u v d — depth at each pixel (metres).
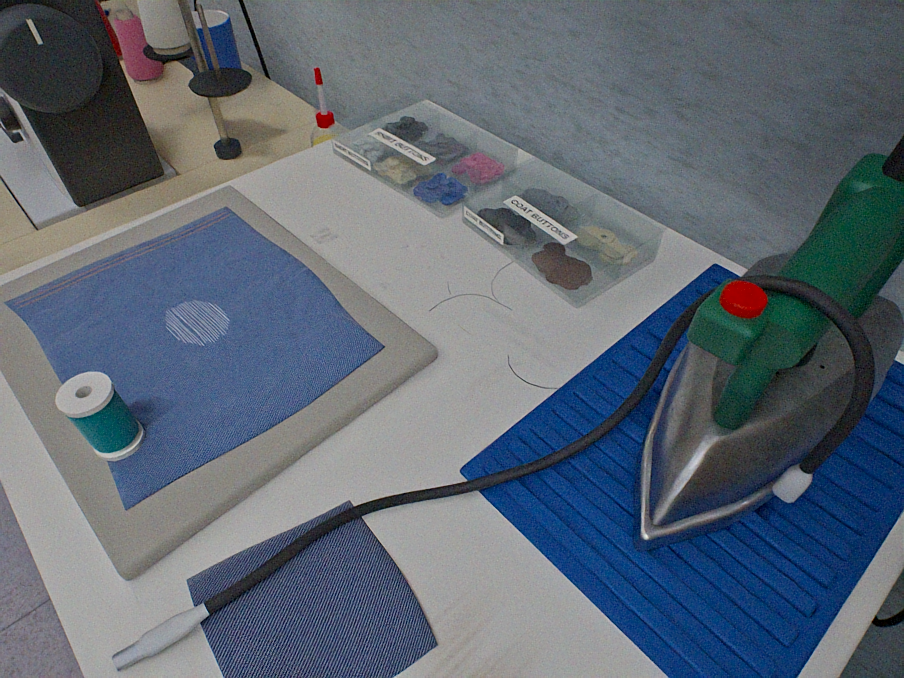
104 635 0.314
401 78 0.786
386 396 0.420
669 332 0.307
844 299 0.257
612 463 0.376
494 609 0.322
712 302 0.253
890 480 0.362
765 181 0.487
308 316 0.453
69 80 0.620
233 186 0.598
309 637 0.311
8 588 1.172
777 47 0.431
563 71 0.584
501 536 0.350
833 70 0.412
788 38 0.423
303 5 0.876
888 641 0.637
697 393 0.331
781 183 0.478
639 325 0.458
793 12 0.413
